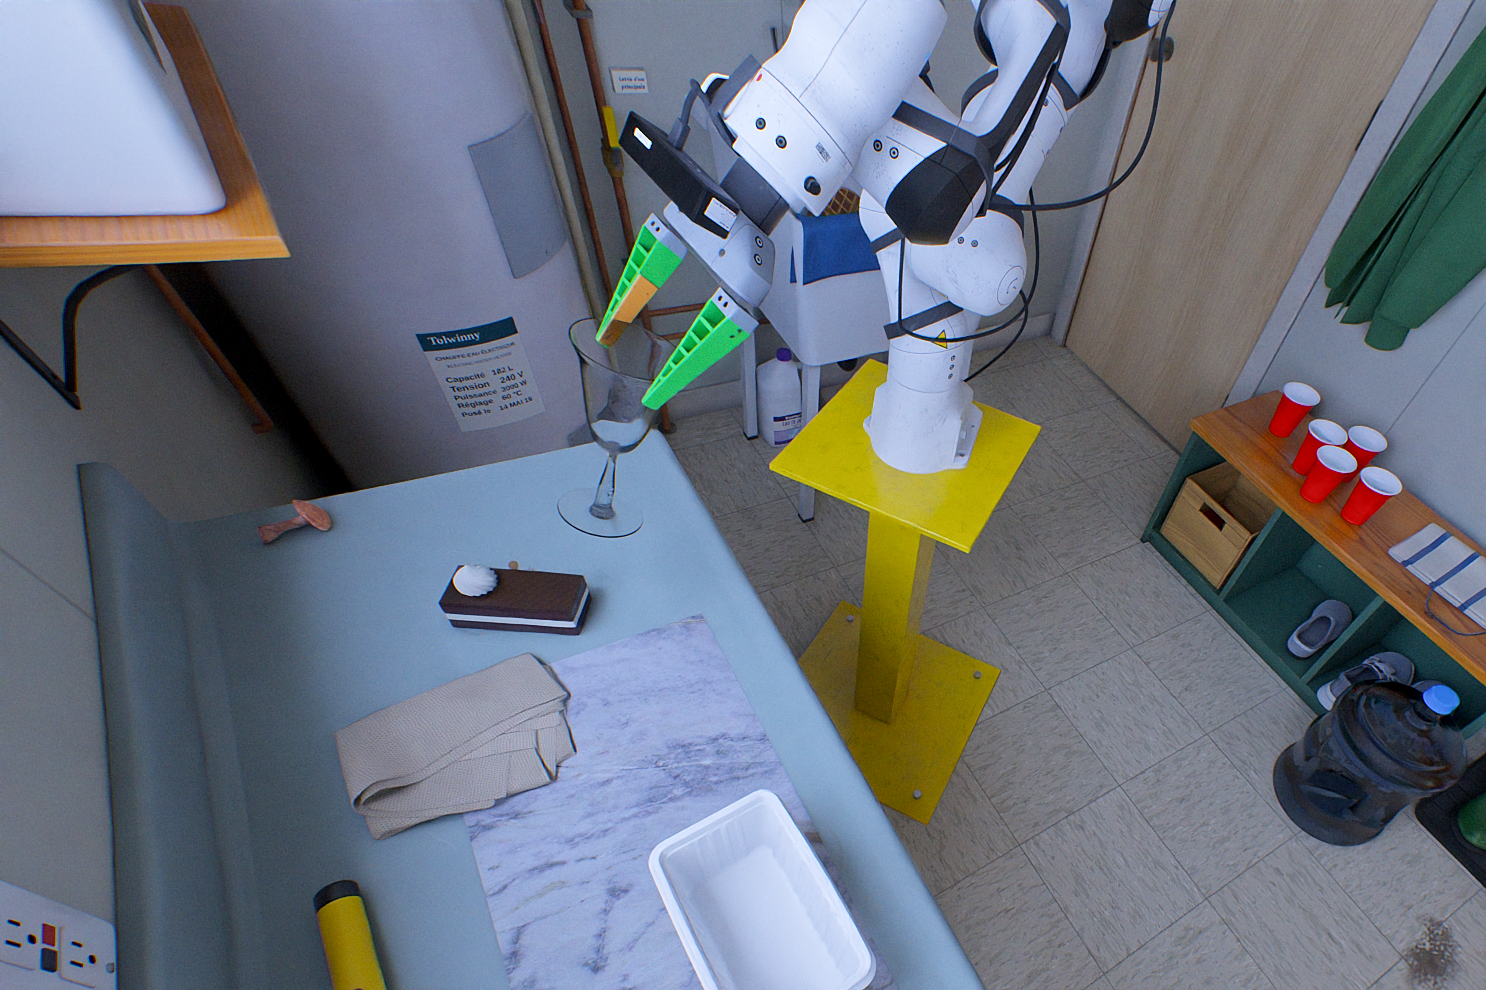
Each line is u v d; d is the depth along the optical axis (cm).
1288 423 202.1
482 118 122.2
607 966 65.0
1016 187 94.8
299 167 112.9
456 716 74.0
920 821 171.2
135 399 97.5
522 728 75.2
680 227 63.5
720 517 218.3
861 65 57.5
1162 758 192.7
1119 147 248.2
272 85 106.3
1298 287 212.4
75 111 67.0
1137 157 85.4
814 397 190.9
